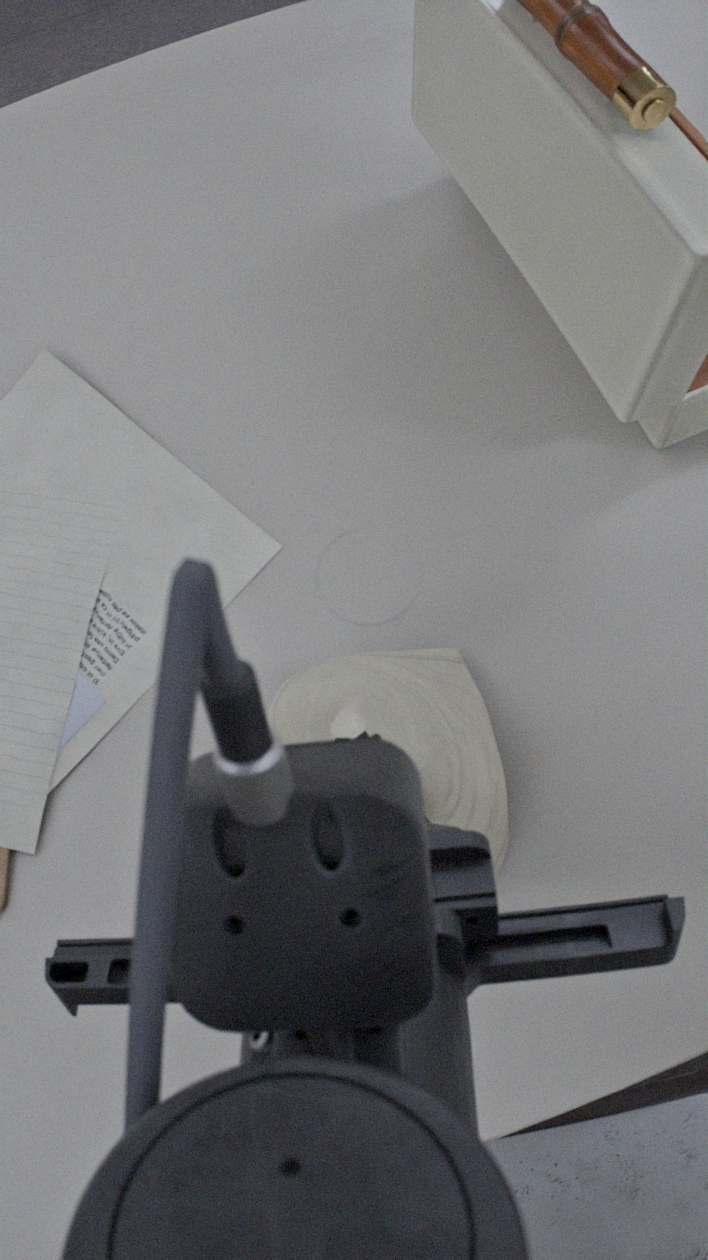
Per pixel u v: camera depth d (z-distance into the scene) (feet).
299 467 1.686
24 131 2.036
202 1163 0.365
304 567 1.626
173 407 1.747
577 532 1.606
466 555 1.609
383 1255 0.328
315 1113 0.381
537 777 1.486
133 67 2.073
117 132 2.001
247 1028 0.498
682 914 0.705
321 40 2.046
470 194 1.605
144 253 1.873
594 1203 1.452
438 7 1.359
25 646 1.590
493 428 1.679
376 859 0.468
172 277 1.846
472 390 1.707
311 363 1.752
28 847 1.501
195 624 0.377
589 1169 1.471
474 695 1.456
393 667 1.323
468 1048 0.658
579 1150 1.483
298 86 1.997
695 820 1.444
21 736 1.553
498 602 1.579
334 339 1.765
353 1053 0.590
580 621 1.558
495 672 1.544
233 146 1.951
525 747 1.502
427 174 1.879
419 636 1.572
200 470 1.701
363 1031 0.603
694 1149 1.465
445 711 1.278
